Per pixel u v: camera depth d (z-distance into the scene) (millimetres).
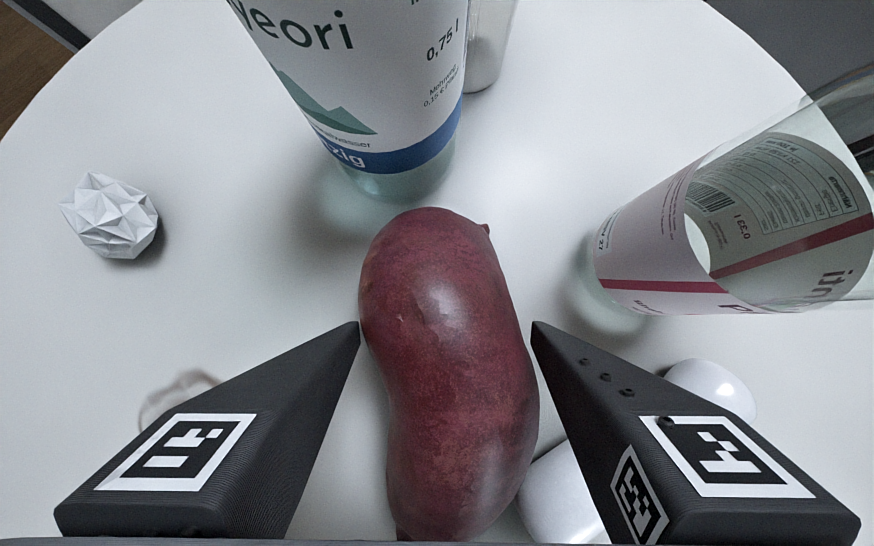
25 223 202
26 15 857
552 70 210
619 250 147
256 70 212
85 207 165
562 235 197
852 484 178
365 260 134
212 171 204
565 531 142
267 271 196
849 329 188
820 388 184
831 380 185
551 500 147
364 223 199
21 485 184
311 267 196
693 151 202
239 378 86
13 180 206
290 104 209
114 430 187
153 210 189
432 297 113
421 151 147
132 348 192
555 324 191
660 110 205
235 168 205
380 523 179
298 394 81
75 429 187
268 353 191
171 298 195
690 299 122
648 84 208
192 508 52
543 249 196
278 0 73
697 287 113
